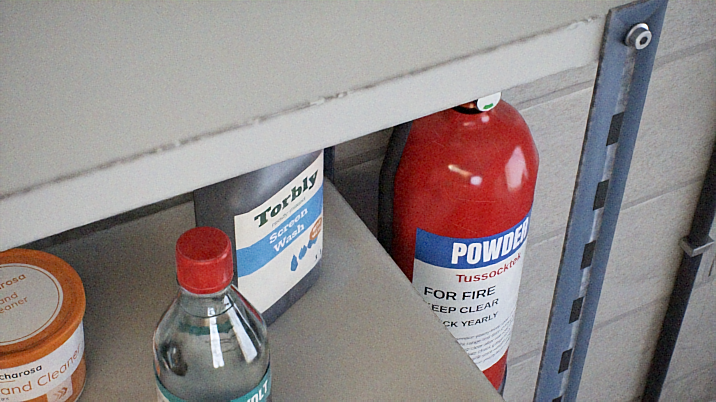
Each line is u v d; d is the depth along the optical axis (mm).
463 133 1099
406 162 1114
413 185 1110
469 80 606
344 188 1251
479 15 622
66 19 609
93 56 586
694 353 1878
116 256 1065
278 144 568
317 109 567
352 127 586
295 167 929
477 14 623
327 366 977
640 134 1451
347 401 951
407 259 1172
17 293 904
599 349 1721
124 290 1034
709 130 1518
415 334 1005
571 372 831
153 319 1010
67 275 920
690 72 1424
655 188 1538
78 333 908
